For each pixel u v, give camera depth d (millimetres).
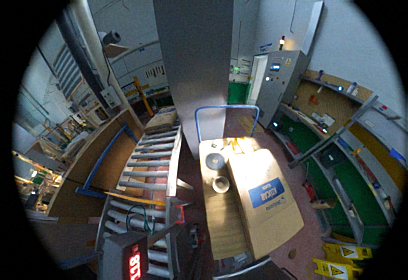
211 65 347
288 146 1119
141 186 373
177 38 187
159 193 855
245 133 1723
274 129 1433
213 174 507
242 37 1115
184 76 376
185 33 174
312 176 731
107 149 348
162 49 212
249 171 416
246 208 278
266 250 114
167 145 667
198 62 322
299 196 664
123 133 579
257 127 1900
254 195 318
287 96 995
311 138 794
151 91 1854
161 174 459
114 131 448
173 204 289
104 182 276
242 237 223
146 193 817
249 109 2715
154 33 694
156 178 1009
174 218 291
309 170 815
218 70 378
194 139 869
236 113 2407
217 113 654
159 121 791
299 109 877
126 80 1394
